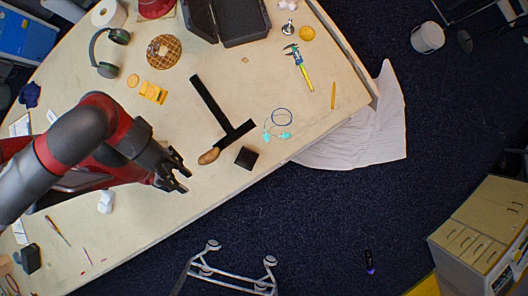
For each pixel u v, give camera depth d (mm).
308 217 1801
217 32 807
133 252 949
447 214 1835
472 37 1570
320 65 899
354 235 1823
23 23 1090
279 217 1796
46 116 873
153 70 887
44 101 880
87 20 855
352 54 910
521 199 1143
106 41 869
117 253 948
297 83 904
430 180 1802
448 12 1678
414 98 1742
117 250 947
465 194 1825
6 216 215
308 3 919
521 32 1690
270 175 1769
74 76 878
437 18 1684
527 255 957
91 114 289
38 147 241
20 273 963
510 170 1827
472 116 1765
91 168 524
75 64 873
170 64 876
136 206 931
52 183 271
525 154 1487
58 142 255
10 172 215
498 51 1713
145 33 873
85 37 863
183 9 617
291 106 911
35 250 891
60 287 968
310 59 897
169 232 999
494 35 1697
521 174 1772
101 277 1826
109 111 353
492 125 1777
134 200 928
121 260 955
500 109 1766
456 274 1380
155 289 1838
